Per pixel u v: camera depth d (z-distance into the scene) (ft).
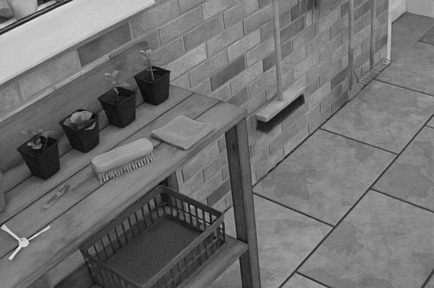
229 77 8.159
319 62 9.969
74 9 6.057
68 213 5.110
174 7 6.942
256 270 7.419
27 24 5.733
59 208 5.176
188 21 7.195
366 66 11.413
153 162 5.592
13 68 5.456
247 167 6.542
